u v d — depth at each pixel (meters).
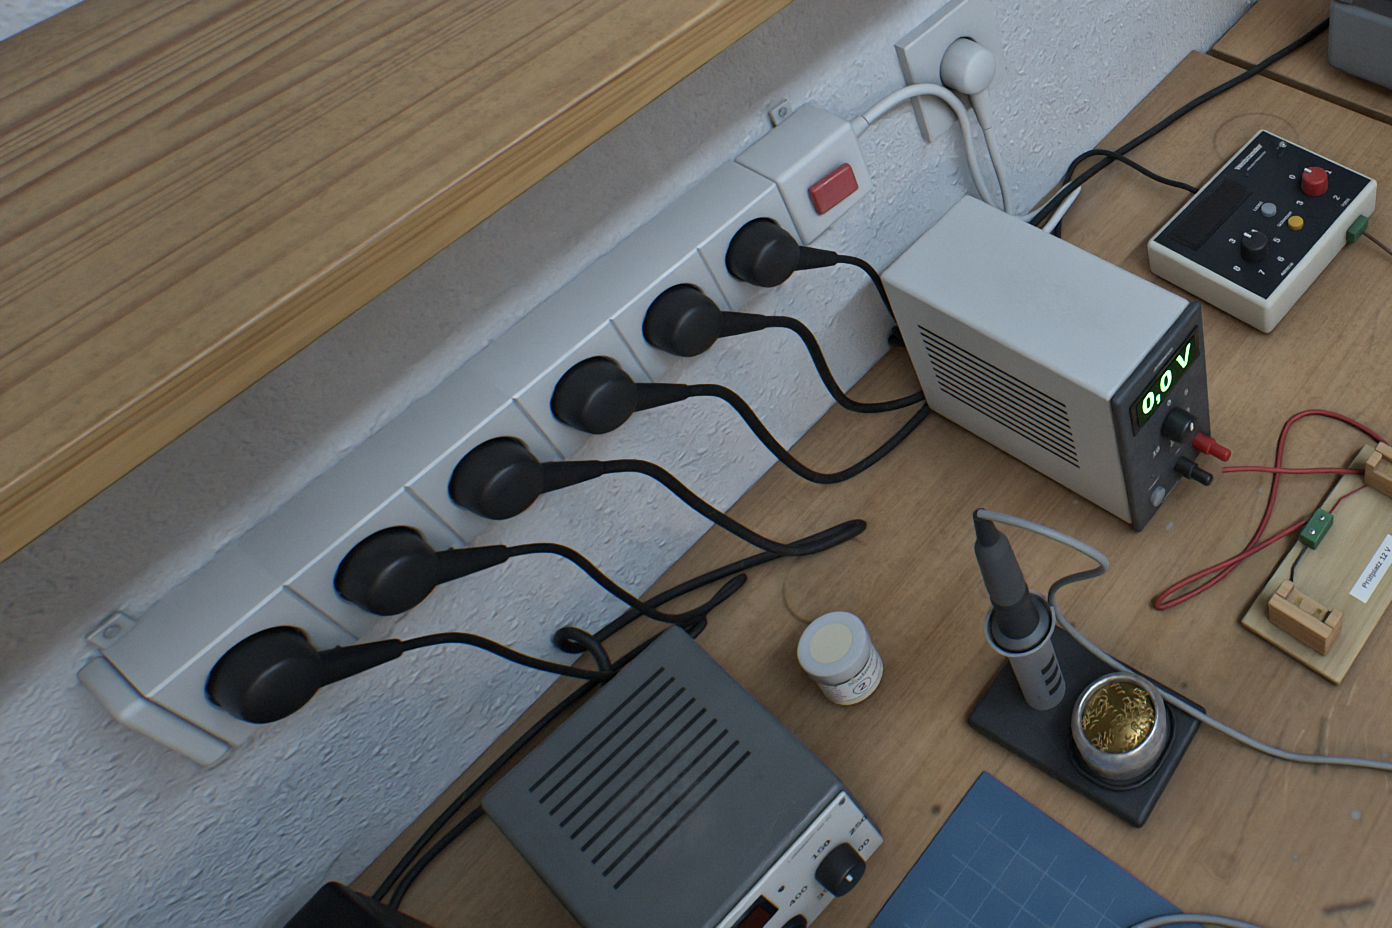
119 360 0.311
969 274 0.753
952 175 0.900
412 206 0.347
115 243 0.340
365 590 0.541
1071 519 0.811
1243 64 1.137
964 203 0.795
